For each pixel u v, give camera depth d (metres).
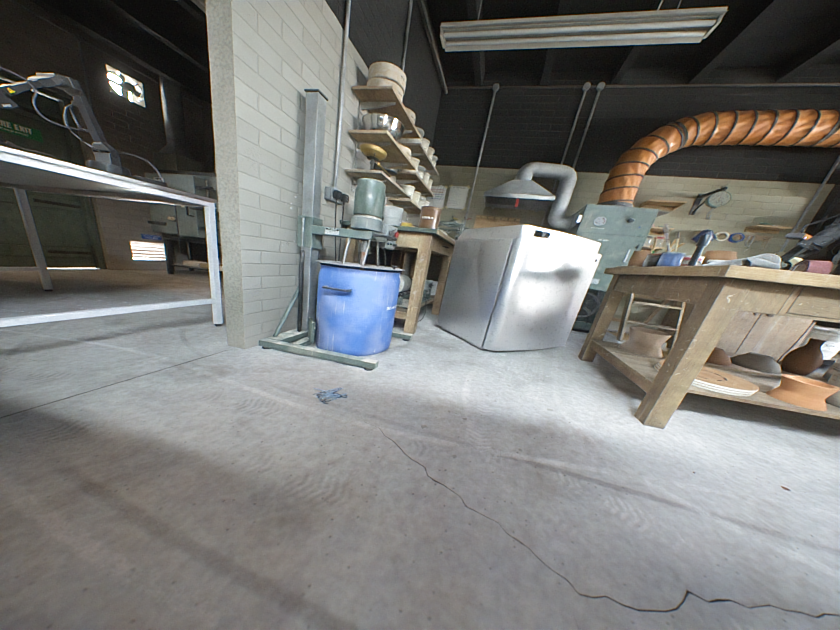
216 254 1.398
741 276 0.762
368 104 1.538
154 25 2.113
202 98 3.066
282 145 1.144
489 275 1.571
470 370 1.316
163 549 0.425
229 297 1.176
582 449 0.804
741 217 2.472
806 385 0.932
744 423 1.100
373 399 0.944
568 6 1.769
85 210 2.721
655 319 2.875
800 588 0.481
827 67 2.095
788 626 0.422
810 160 2.263
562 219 2.533
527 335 1.628
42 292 1.777
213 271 1.408
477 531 0.515
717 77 2.249
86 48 2.421
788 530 0.603
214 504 0.506
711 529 0.581
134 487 0.521
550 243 1.421
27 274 2.256
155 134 3.018
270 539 0.458
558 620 0.396
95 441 0.619
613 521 0.572
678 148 2.232
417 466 0.660
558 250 1.460
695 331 0.869
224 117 0.947
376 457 0.673
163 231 2.839
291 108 1.138
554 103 2.547
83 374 0.884
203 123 3.418
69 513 0.461
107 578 0.382
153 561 0.408
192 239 2.949
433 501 0.568
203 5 1.631
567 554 0.492
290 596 0.386
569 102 2.519
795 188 2.333
